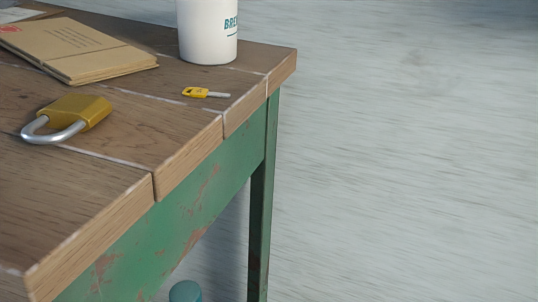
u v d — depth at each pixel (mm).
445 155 671
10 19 690
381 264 816
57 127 419
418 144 678
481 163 658
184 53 584
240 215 894
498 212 685
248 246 877
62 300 330
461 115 635
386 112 673
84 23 714
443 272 773
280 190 823
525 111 604
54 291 295
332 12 633
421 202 724
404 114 664
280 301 971
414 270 794
